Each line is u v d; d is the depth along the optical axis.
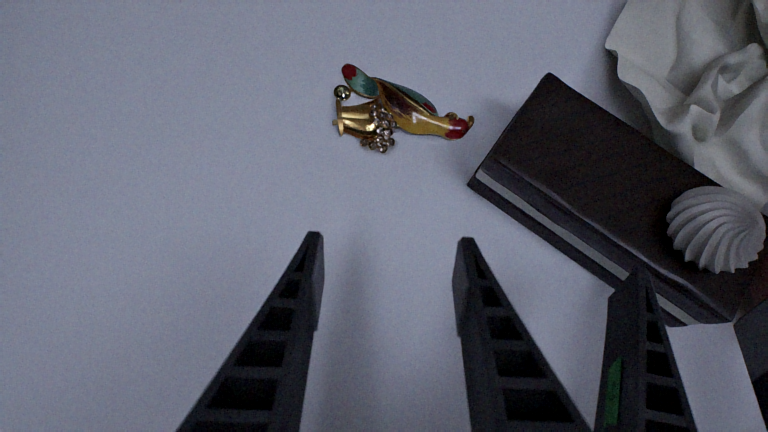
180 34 0.272
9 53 0.261
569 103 0.234
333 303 0.242
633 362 0.162
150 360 0.229
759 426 0.245
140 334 0.231
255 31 0.276
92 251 0.239
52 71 0.260
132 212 0.245
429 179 0.263
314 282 0.153
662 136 0.252
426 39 0.285
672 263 0.219
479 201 0.262
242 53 0.272
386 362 0.237
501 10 0.294
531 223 0.253
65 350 0.227
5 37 0.263
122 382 0.225
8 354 0.224
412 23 0.286
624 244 0.219
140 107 0.259
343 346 0.238
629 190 0.226
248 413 0.114
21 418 0.218
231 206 0.250
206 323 0.235
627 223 0.222
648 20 0.282
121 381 0.225
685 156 0.245
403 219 0.256
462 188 0.263
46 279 0.234
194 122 0.260
